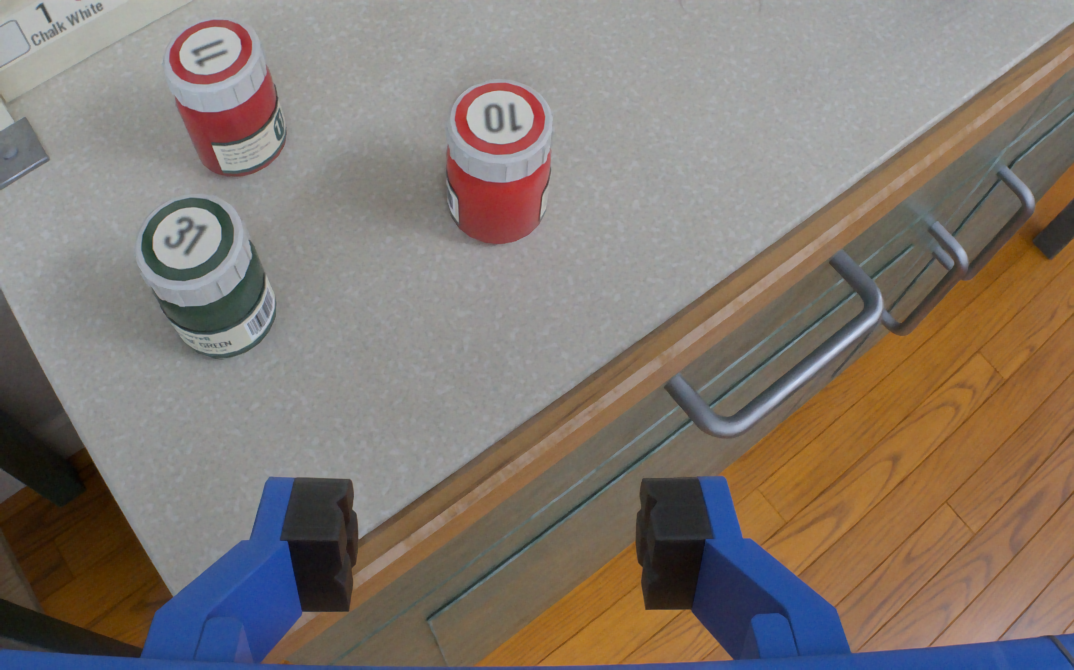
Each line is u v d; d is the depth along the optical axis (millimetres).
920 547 1137
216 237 270
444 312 323
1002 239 687
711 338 344
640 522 169
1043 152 745
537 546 537
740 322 357
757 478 1162
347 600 157
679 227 344
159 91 355
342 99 358
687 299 333
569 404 313
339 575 155
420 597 441
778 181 356
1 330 870
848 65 384
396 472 299
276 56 365
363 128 353
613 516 668
